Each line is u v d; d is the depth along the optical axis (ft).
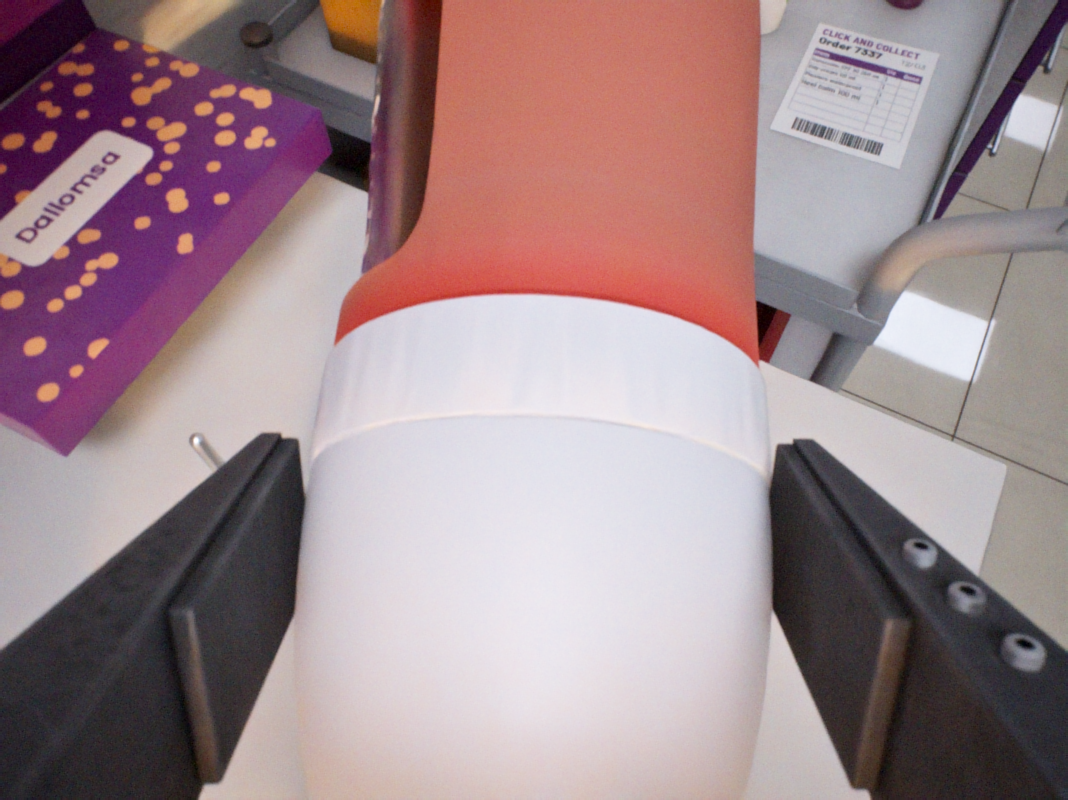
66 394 1.280
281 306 1.714
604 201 0.299
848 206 2.026
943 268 5.486
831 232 1.984
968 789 0.186
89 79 1.634
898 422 1.573
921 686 0.208
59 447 1.311
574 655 0.240
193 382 1.621
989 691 0.182
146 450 1.546
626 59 0.324
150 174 1.505
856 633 0.232
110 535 1.461
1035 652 0.188
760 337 2.759
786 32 2.363
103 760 0.181
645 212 0.303
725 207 0.333
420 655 0.245
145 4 2.050
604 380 0.269
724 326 0.309
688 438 0.275
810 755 1.278
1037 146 6.055
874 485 1.507
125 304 1.356
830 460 0.291
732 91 0.356
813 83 2.249
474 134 0.314
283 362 1.644
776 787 1.255
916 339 5.199
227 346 1.664
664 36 0.334
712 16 0.355
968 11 2.406
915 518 1.474
